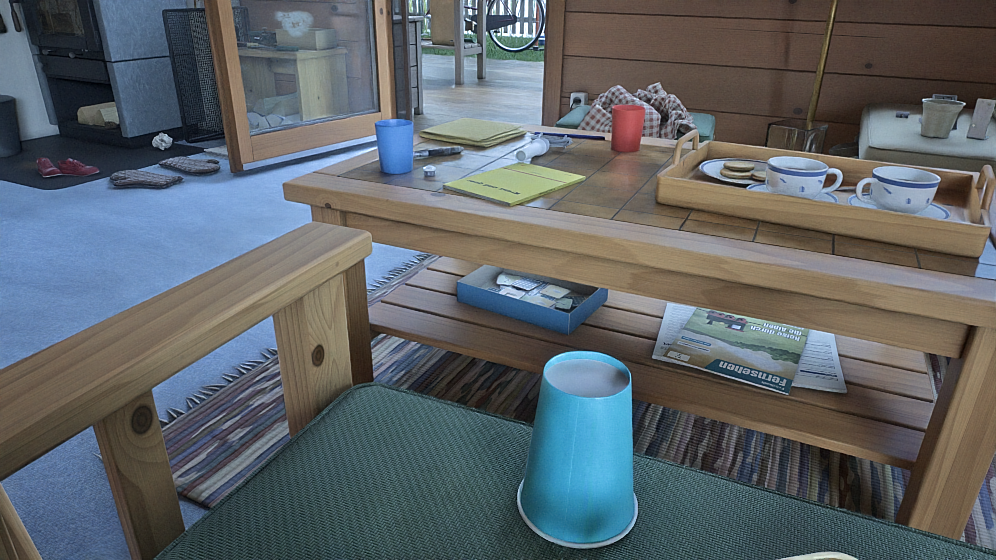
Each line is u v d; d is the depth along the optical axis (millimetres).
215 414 1281
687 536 471
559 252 1008
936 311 774
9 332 1569
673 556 455
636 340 1255
